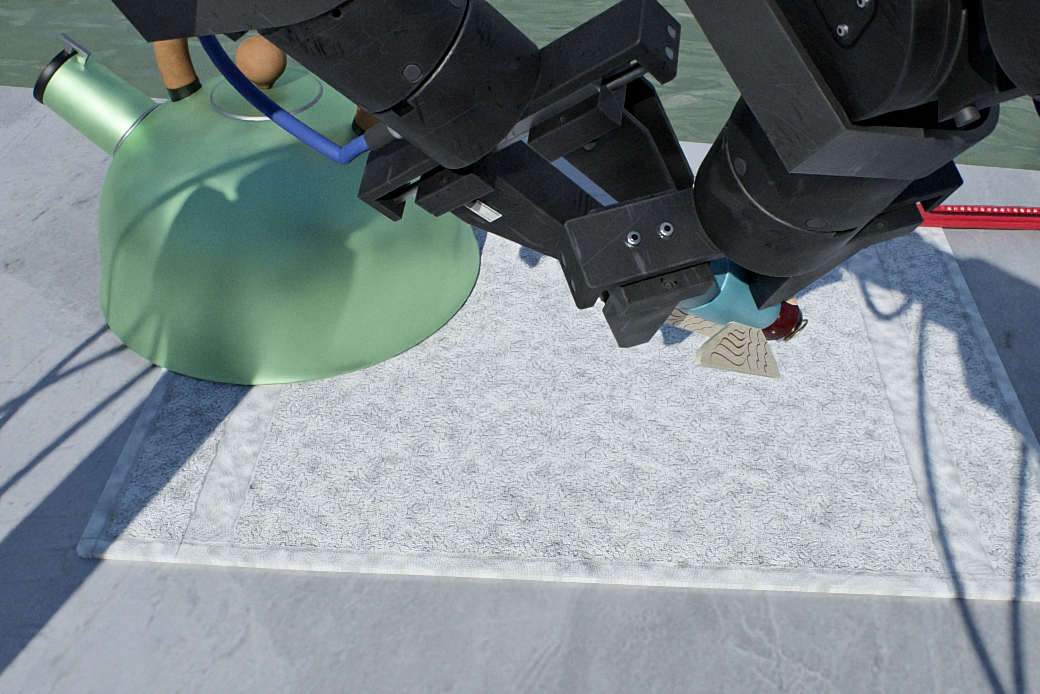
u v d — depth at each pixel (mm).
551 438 613
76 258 754
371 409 631
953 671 502
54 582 538
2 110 923
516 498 578
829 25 254
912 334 688
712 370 660
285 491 580
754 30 267
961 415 630
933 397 642
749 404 636
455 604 529
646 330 437
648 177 408
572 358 667
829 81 261
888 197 318
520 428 619
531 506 573
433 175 431
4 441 614
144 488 581
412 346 671
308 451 604
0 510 574
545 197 440
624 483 587
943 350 676
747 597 534
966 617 525
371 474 591
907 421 626
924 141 278
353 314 638
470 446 608
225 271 611
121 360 670
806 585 534
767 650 510
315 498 577
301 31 343
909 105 254
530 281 730
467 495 579
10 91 950
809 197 317
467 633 516
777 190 322
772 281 451
